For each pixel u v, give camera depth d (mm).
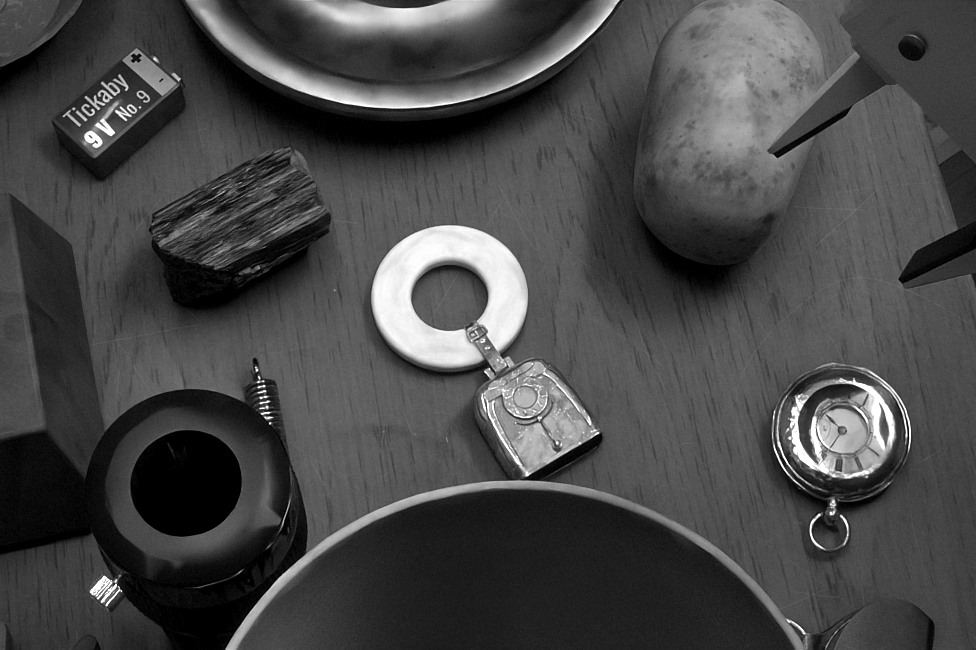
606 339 720
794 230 739
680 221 688
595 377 713
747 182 675
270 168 696
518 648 634
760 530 689
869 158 752
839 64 770
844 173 750
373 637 612
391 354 717
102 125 735
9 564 682
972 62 425
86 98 740
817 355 718
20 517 664
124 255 733
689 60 689
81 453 658
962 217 1386
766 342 720
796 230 739
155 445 564
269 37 748
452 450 701
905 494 695
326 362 715
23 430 626
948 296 728
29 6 773
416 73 746
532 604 621
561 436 688
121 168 748
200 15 737
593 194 745
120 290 727
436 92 723
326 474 697
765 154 676
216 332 720
